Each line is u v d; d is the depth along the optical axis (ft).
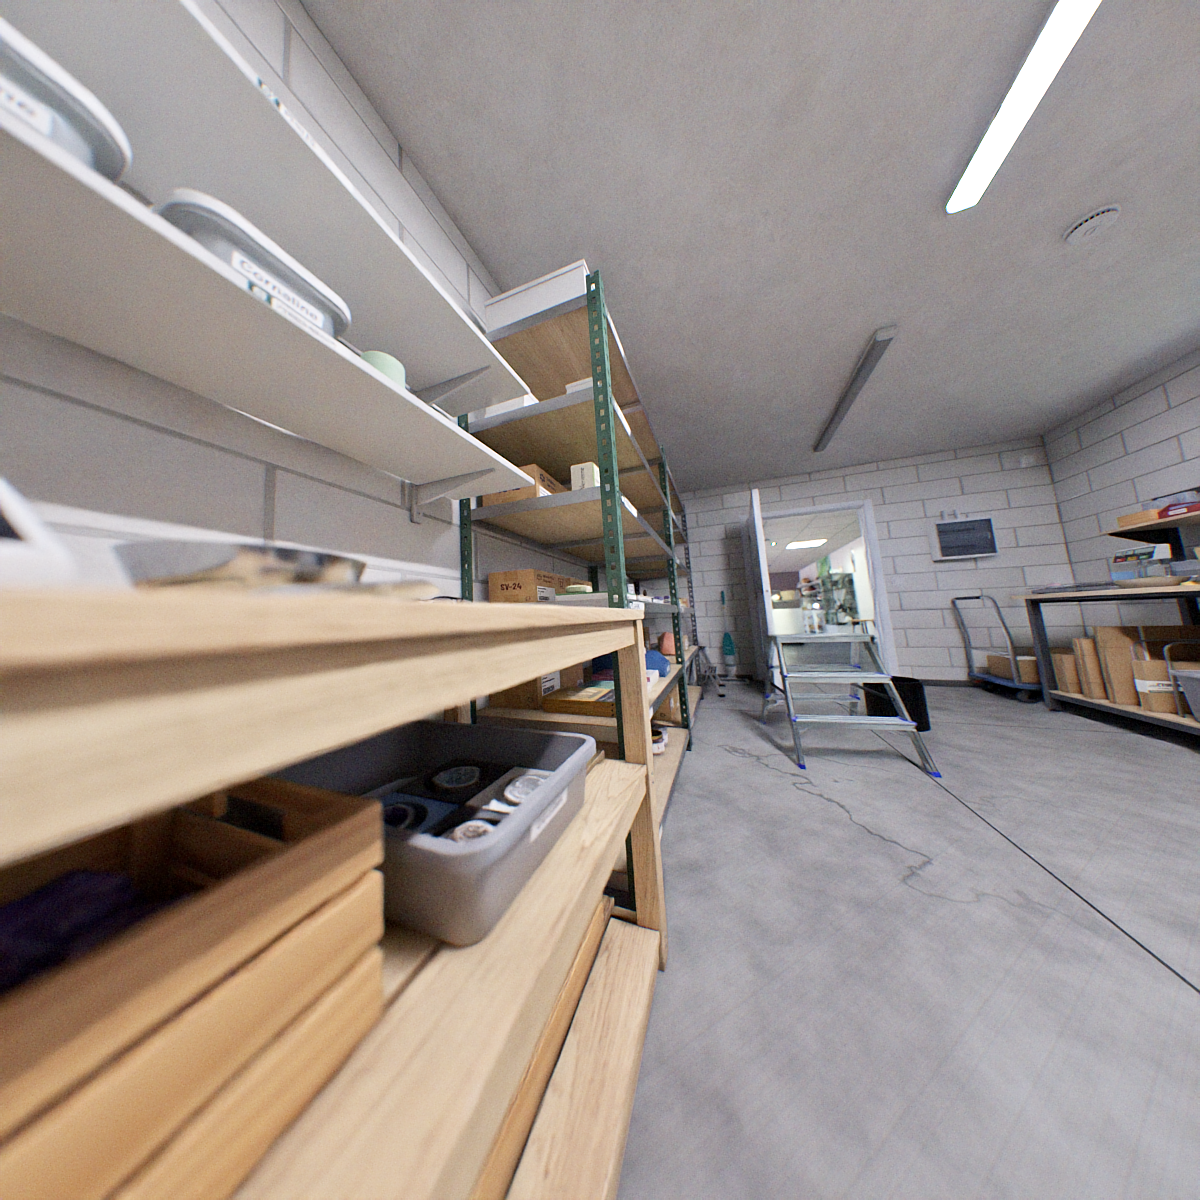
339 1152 0.602
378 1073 0.706
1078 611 8.050
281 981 0.627
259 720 0.431
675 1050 1.642
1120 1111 1.396
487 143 2.948
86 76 1.155
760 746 5.305
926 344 5.392
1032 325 5.094
